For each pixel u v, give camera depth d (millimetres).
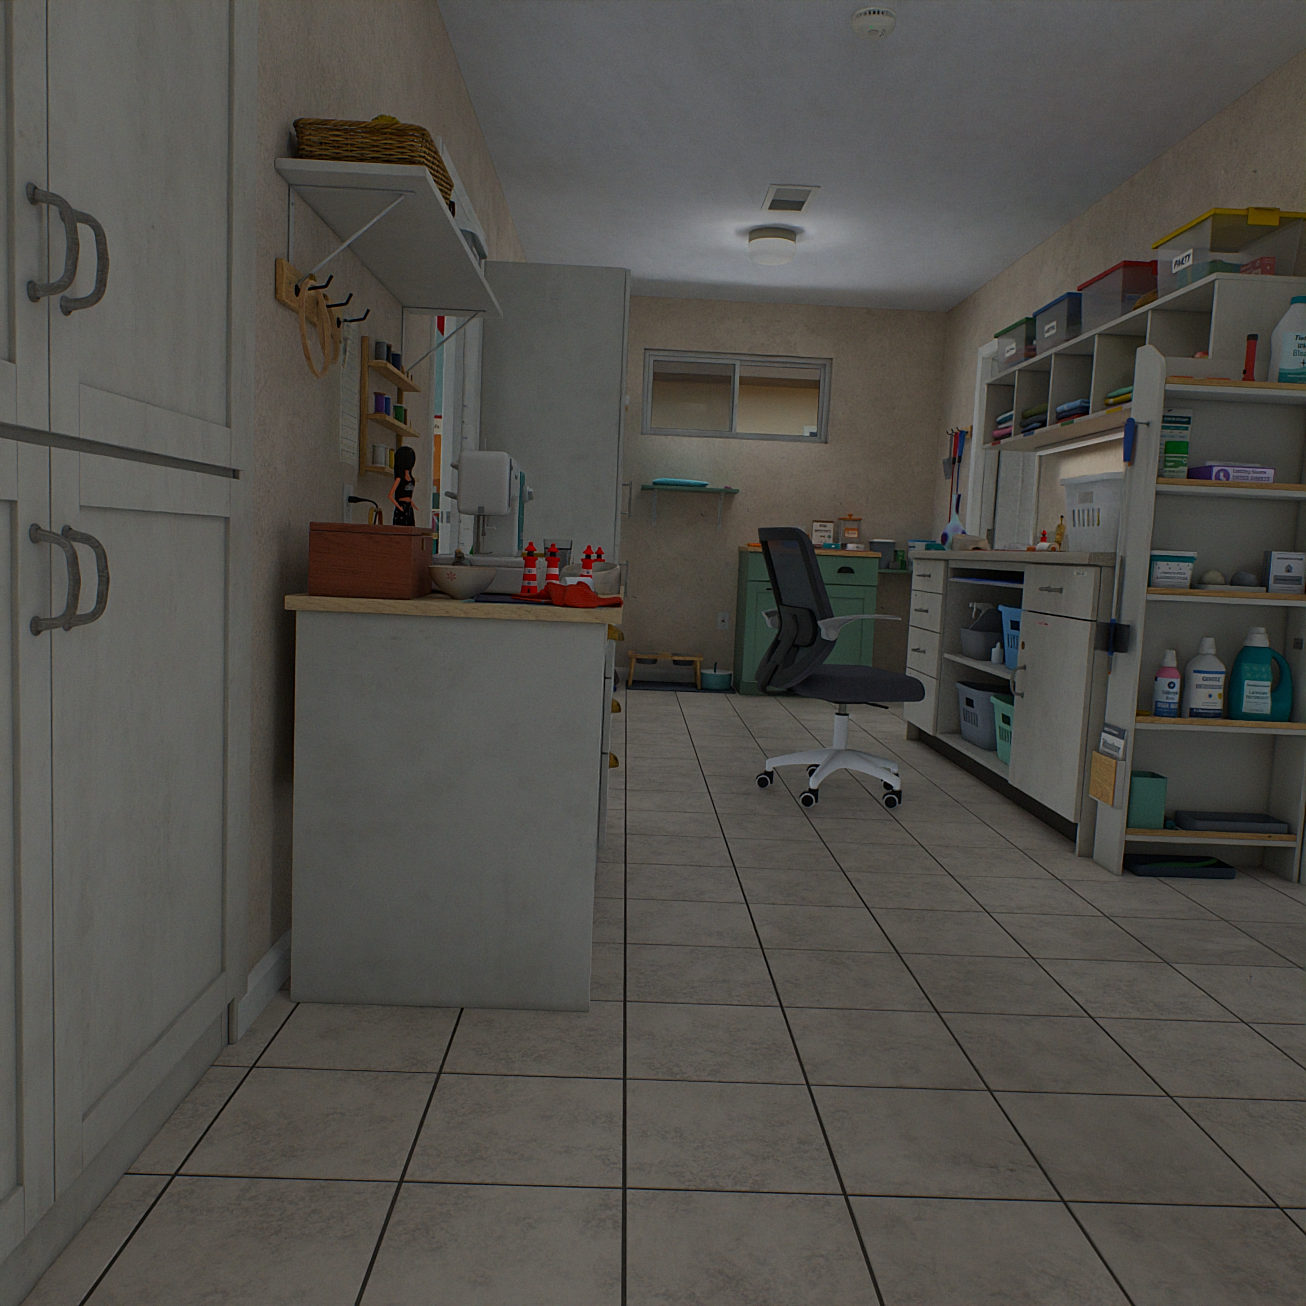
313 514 2167
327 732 1936
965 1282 1296
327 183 1913
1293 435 3083
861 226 5145
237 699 1725
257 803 1904
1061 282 5004
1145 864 3163
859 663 6482
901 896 2771
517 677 1935
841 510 6923
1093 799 3209
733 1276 1287
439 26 3251
